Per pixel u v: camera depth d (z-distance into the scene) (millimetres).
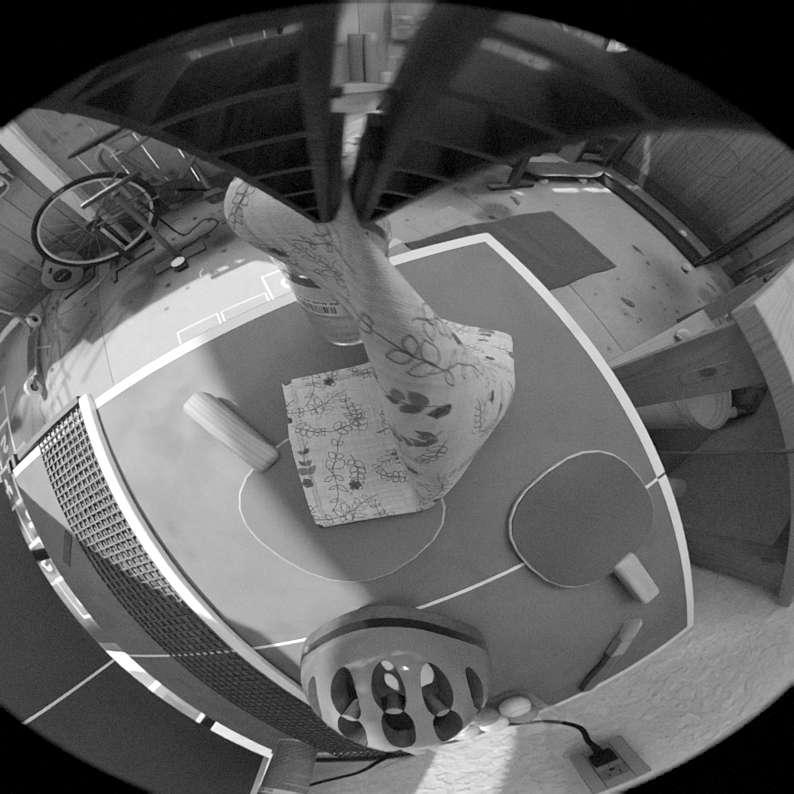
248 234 83
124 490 245
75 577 235
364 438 240
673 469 801
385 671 227
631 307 1089
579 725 135
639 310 1088
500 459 257
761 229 579
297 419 252
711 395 623
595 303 1087
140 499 252
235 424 236
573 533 236
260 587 242
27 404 1039
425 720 117
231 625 235
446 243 285
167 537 247
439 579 244
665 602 231
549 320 274
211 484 255
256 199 65
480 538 249
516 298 277
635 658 217
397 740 110
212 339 272
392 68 500
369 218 51
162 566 231
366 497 233
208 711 204
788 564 125
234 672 223
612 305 1088
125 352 1064
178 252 1077
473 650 178
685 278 1128
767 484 383
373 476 236
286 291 1088
